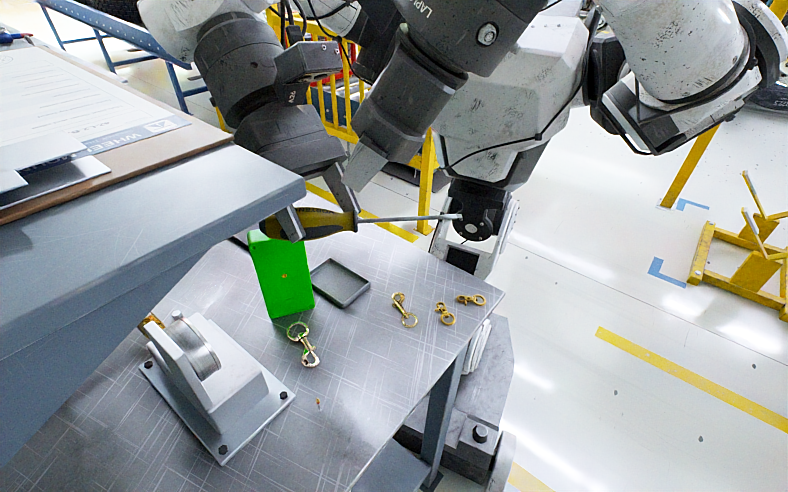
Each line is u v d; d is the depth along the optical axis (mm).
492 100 637
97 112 249
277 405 536
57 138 198
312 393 559
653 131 369
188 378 421
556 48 588
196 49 366
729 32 285
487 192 860
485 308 691
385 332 645
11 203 168
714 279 2024
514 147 684
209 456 490
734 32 288
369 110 275
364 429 521
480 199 860
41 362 158
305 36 2676
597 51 596
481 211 886
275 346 619
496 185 790
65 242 155
